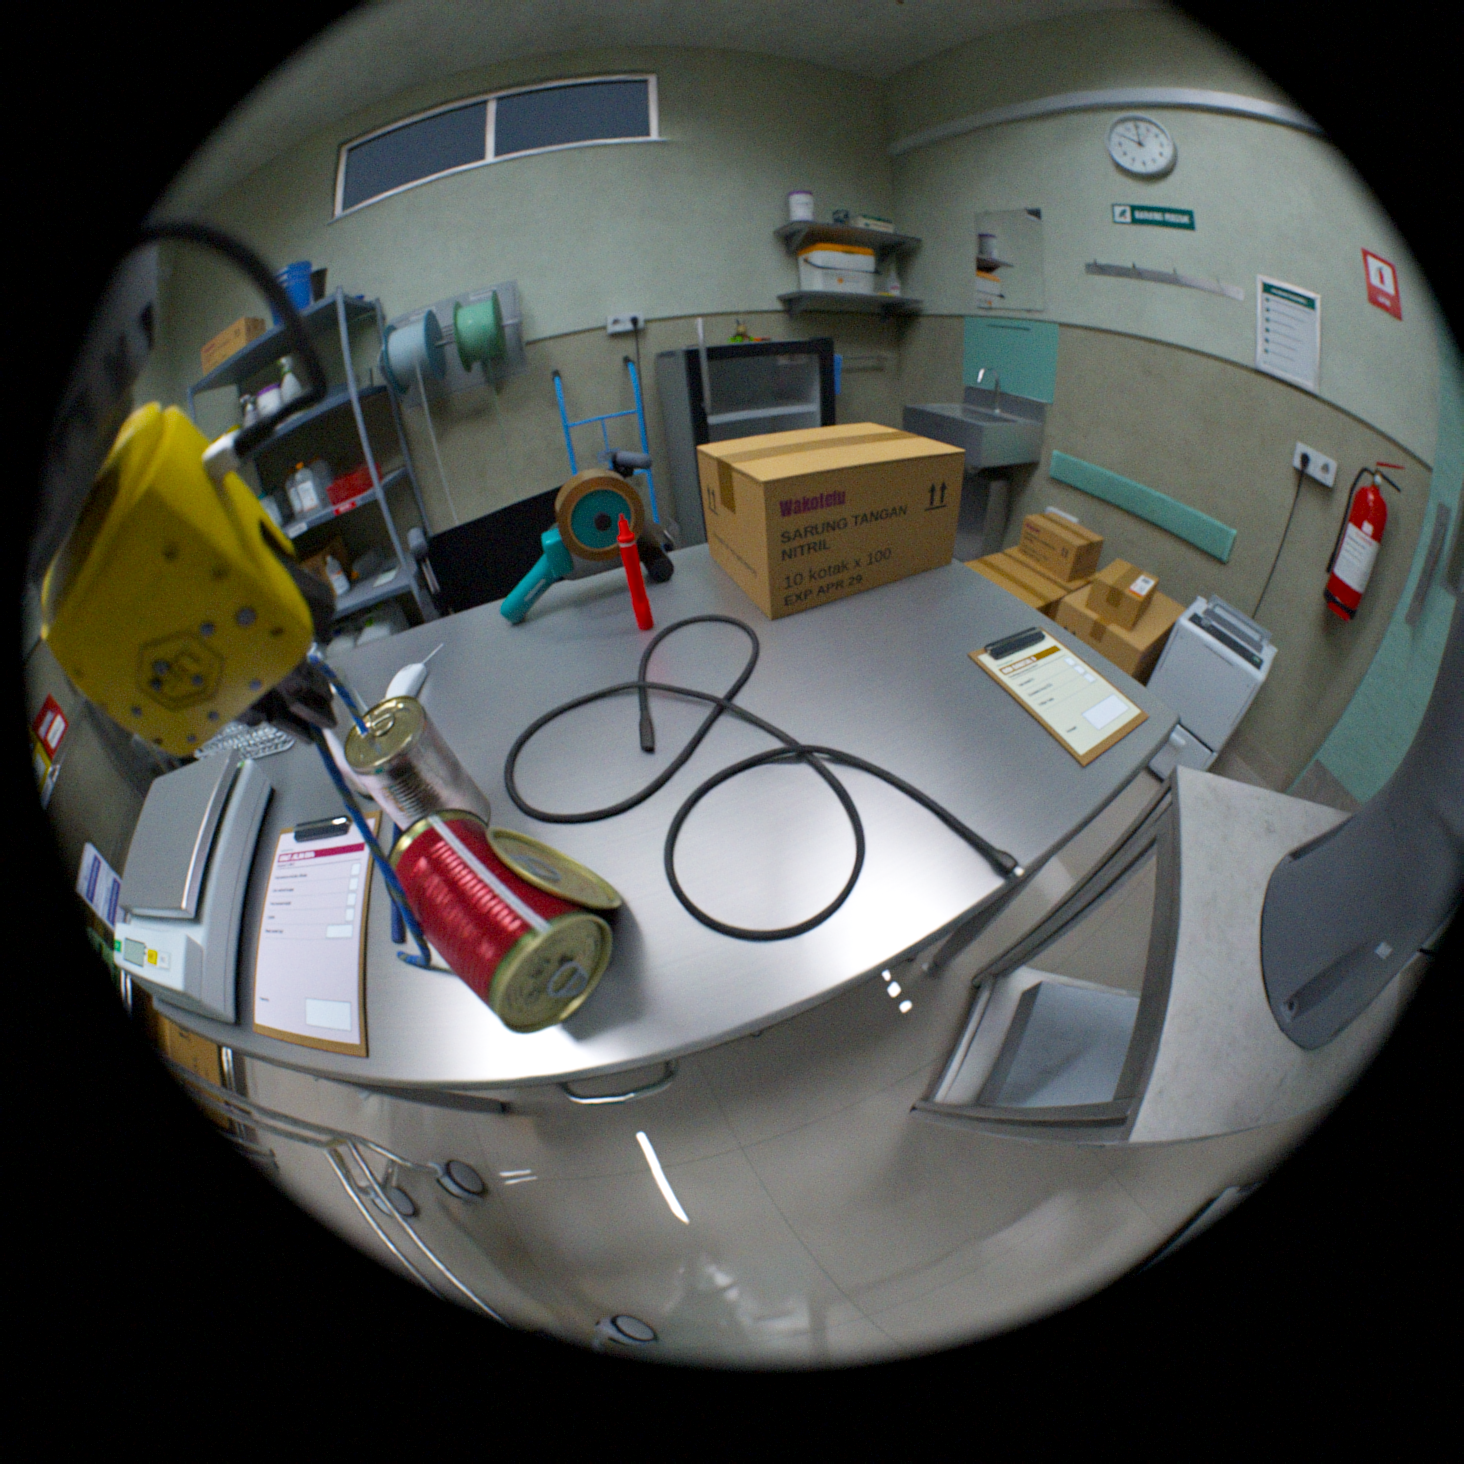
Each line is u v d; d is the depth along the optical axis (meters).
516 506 0.814
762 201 1.619
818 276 1.754
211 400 0.826
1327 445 0.549
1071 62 0.452
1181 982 0.174
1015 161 1.069
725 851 0.289
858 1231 0.295
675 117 1.202
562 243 1.419
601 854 0.287
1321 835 0.167
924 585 0.560
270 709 0.120
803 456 0.493
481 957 0.151
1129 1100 0.123
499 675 0.458
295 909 0.192
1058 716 0.357
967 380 1.968
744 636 0.493
